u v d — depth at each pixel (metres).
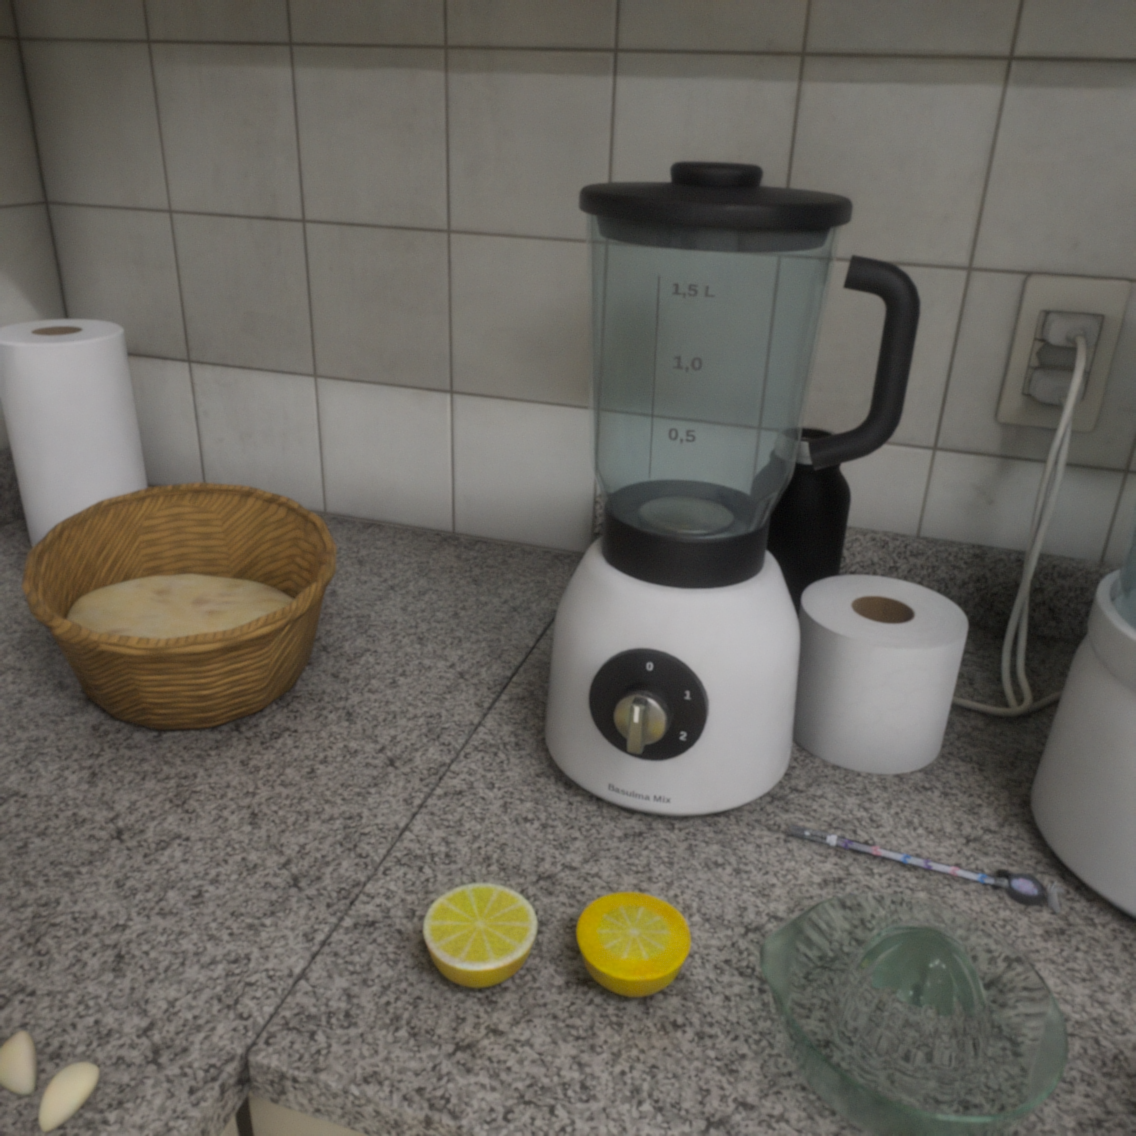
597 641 0.595
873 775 0.672
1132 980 0.517
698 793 0.604
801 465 0.707
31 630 0.814
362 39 0.861
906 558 0.872
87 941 0.518
